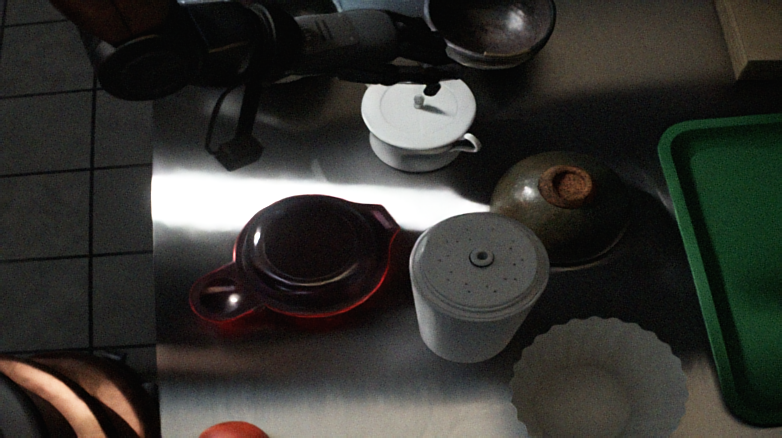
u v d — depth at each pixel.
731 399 0.912
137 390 1.596
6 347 1.879
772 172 1.031
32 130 2.079
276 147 1.044
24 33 2.184
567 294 0.978
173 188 1.025
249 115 0.707
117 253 1.963
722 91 1.075
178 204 1.017
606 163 1.038
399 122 0.972
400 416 0.927
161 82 0.667
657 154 1.042
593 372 0.944
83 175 2.034
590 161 0.975
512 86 1.076
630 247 0.998
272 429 0.922
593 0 1.125
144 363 1.869
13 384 1.186
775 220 1.008
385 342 0.958
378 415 0.928
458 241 0.790
